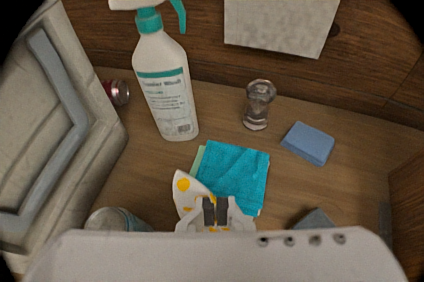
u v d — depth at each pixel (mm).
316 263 98
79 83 283
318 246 108
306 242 110
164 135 432
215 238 114
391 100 434
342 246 107
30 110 228
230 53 462
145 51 271
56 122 272
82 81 280
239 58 467
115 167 421
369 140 437
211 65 507
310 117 473
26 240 253
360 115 474
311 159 406
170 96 335
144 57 276
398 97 415
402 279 84
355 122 463
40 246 266
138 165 422
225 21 370
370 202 368
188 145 443
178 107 359
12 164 222
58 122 276
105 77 569
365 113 487
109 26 477
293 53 386
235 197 369
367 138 440
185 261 101
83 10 448
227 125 467
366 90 433
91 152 337
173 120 385
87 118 308
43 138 258
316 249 106
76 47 249
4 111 193
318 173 402
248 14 347
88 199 358
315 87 473
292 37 359
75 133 292
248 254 104
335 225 319
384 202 364
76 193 324
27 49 197
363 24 322
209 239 113
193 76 555
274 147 435
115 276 92
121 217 251
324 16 310
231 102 502
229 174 392
